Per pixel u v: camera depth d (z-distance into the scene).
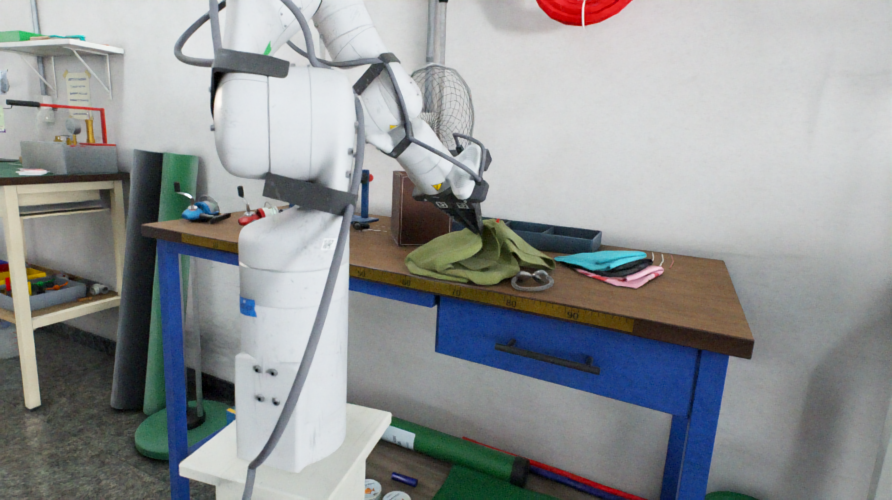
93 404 1.976
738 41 1.088
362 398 1.735
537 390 1.430
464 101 1.288
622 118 1.216
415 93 0.633
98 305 2.078
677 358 0.735
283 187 0.380
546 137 1.306
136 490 1.525
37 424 1.834
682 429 1.192
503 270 0.883
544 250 1.153
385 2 1.459
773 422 1.172
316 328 0.310
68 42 1.848
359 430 0.474
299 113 0.363
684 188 1.178
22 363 1.880
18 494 1.494
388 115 0.634
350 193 0.382
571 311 0.770
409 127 0.651
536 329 0.828
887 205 1.020
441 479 1.336
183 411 1.350
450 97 1.412
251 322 0.400
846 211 1.050
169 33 1.889
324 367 0.414
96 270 2.360
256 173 0.382
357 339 1.705
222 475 0.405
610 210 1.262
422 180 0.748
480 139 1.390
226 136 0.356
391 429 1.453
